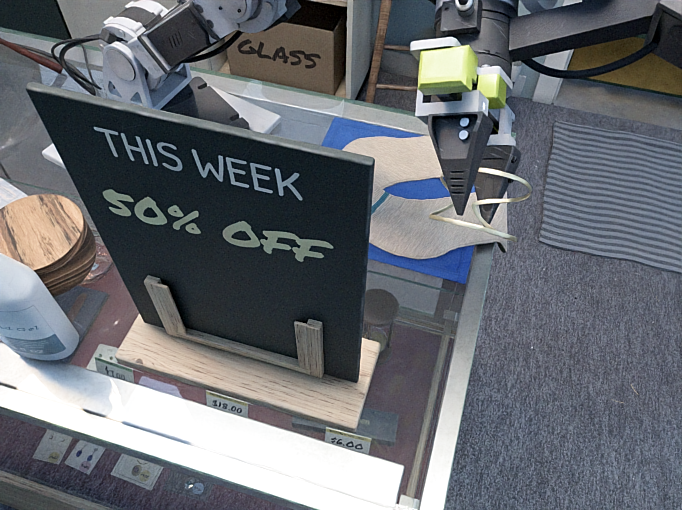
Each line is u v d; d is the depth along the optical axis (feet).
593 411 5.128
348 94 6.814
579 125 7.268
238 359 1.863
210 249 1.461
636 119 7.395
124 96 2.210
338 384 1.817
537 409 5.132
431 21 7.185
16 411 1.812
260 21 1.680
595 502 4.681
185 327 1.863
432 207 2.304
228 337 1.830
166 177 1.285
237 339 1.822
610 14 1.239
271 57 6.853
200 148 1.177
